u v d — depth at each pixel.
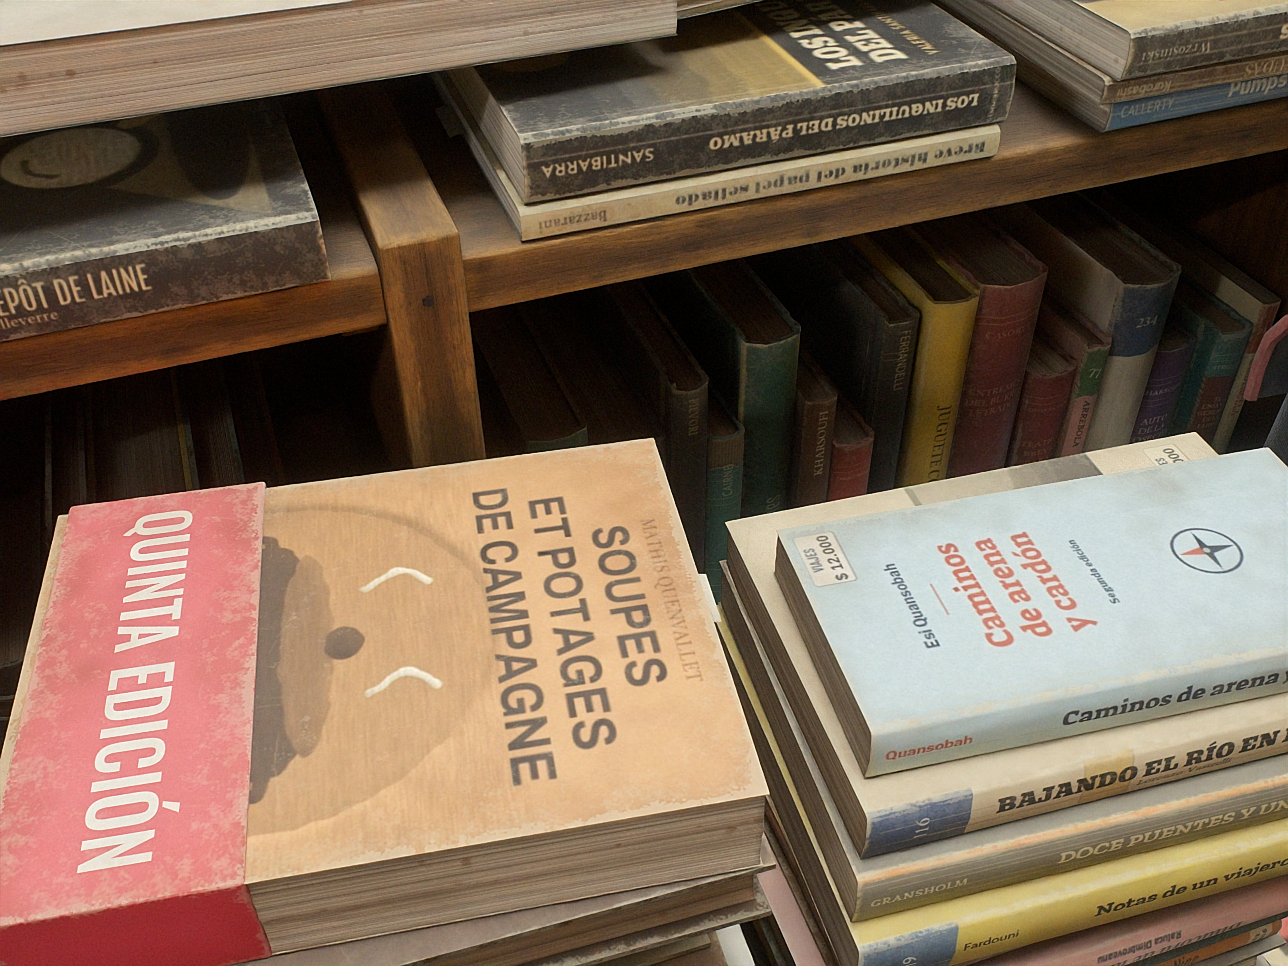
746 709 0.527
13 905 0.306
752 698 0.517
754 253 0.462
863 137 0.448
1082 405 0.643
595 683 0.359
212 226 0.388
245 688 0.358
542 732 0.346
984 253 0.603
